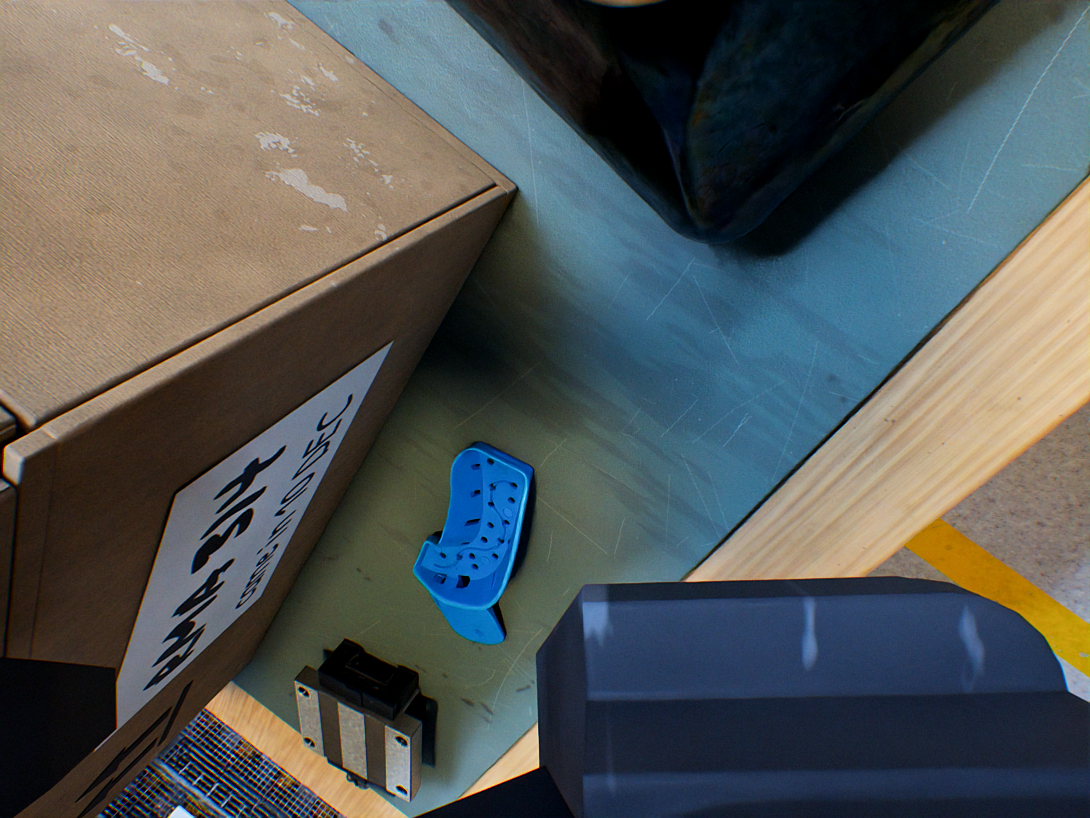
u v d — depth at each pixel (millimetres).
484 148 212
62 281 119
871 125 171
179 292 129
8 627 130
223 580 232
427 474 284
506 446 261
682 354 217
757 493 229
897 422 204
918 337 189
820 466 220
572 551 273
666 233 202
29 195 127
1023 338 182
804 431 213
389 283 175
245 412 154
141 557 160
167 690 278
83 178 135
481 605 280
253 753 1960
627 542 260
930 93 163
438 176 195
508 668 321
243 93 175
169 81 165
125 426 115
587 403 239
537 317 231
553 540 274
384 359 217
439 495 287
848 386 202
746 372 212
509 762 361
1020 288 177
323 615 359
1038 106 157
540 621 298
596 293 219
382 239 167
